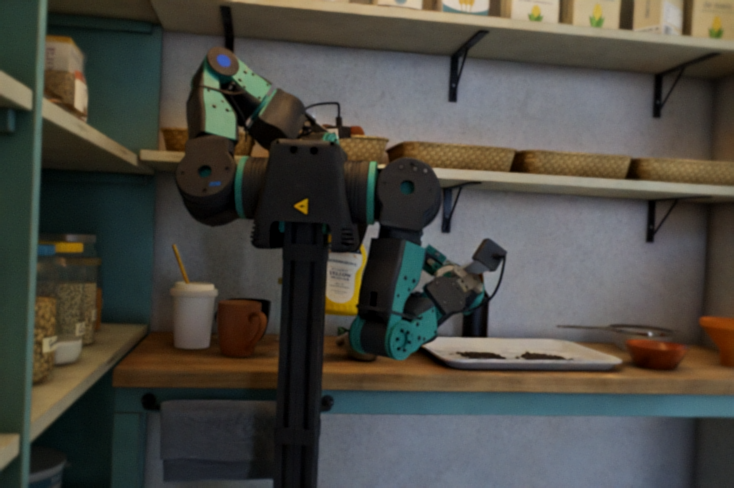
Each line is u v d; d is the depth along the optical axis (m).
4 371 0.728
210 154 1.064
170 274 1.612
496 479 1.744
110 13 1.504
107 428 1.575
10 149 0.724
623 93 1.769
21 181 0.726
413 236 1.028
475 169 1.478
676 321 1.807
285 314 1.055
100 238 1.562
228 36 1.526
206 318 1.405
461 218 1.713
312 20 1.460
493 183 1.509
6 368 0.729
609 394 1.332
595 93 1.758
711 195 1.557
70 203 1.551
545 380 1.291
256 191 1.038
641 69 1.735
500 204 1.727
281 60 1.638
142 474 1.589
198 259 1.621
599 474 1.785
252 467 1.196
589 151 1.759
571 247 1.758
